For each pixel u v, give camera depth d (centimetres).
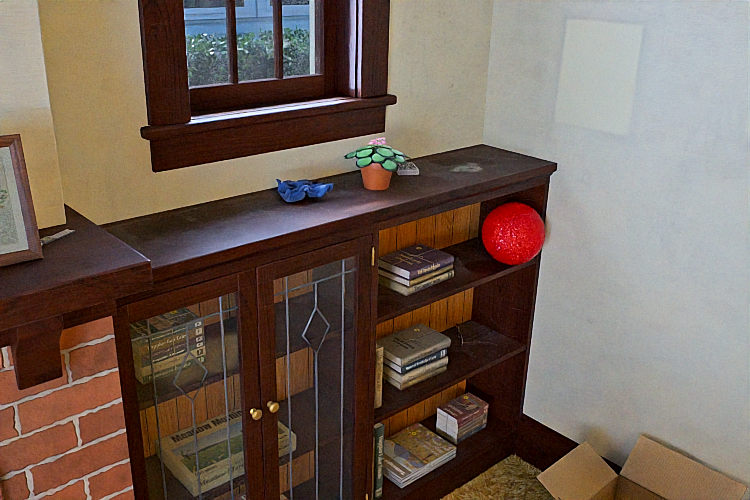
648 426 248.0
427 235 263.5
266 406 197.5
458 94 257.7
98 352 147.7
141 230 181.1
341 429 221.9
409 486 257.5
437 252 245.0
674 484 231.9
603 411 260.7
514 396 288.0
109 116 178.0
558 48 240.6
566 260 257.8
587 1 229.0
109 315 144.7
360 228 201.2
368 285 210.0
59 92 168.5
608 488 238.9
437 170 238.1
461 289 240.3
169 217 190.4
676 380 236.1
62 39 165.5
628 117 227.7
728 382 222.9
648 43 217.4
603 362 255.9
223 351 183.3
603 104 233.1
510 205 250.7
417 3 232.8
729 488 223.8
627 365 248.8
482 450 278.1
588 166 242.5
